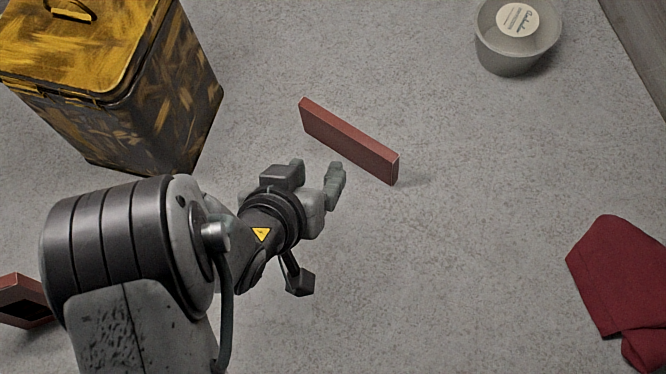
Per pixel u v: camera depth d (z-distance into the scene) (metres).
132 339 0.234
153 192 0.247
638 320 0.717
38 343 0.802
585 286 0.755
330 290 0.793
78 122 0.743
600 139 0.840
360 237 0.817
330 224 0.828
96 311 0.233
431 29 0.938
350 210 0.834
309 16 0.970
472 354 0.745
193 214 0.258
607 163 0.825
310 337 0.771
